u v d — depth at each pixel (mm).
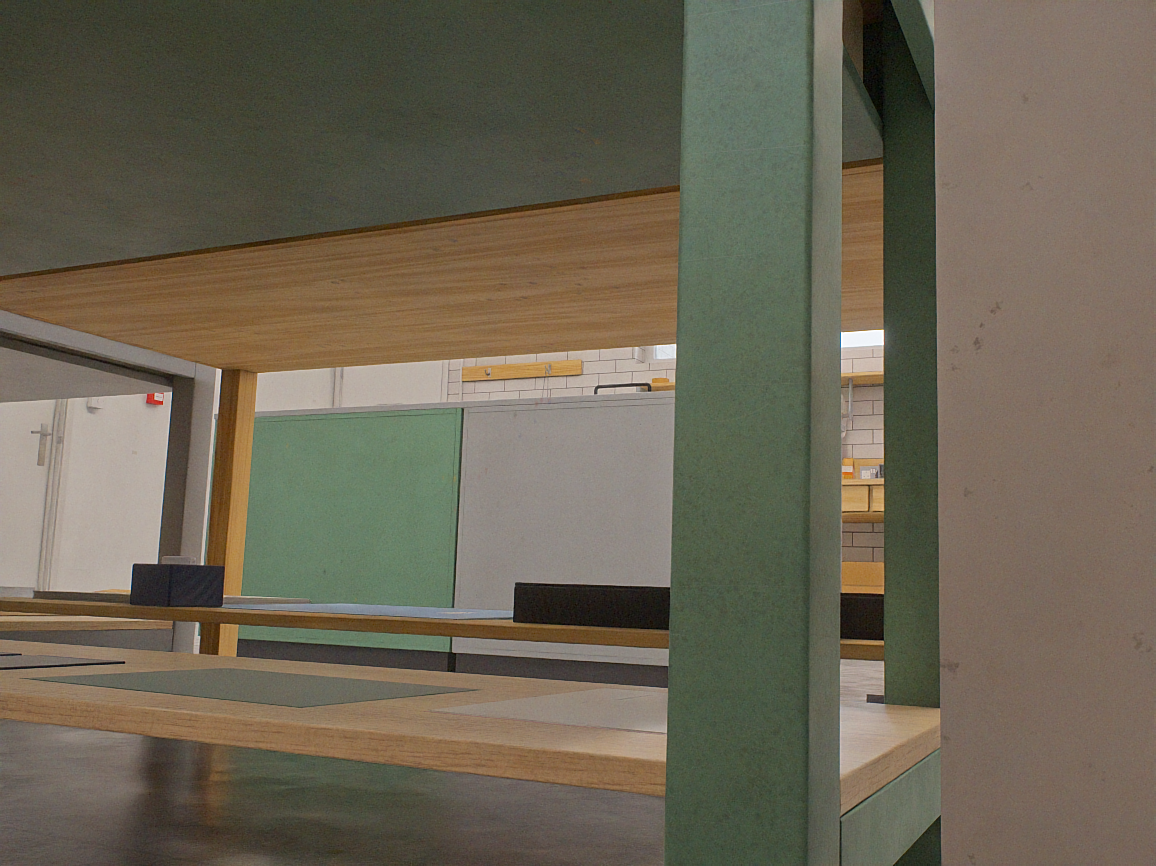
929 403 1051
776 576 533
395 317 2063
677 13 884
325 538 3781
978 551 485
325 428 3846
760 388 549
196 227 1460
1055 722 463
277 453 3922
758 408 548
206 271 1803
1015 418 486
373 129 1128
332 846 1131
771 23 574
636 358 7277
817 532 544
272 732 737
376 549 3684
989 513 486
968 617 484
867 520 6182
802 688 520
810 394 541
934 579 1027
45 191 1344
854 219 1451
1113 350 473
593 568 3336
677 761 541
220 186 1306
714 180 575
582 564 3354
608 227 1518
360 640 3662
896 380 1068
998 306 496
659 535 3260
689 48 592
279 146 1180
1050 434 479
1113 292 476
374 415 3764
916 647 1026
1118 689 455
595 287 1815
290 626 1550
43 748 1707
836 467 584
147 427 6696
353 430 3793
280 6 895
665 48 940
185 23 928
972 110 513
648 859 1124
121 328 2235
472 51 958
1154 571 455
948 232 510
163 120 1124
